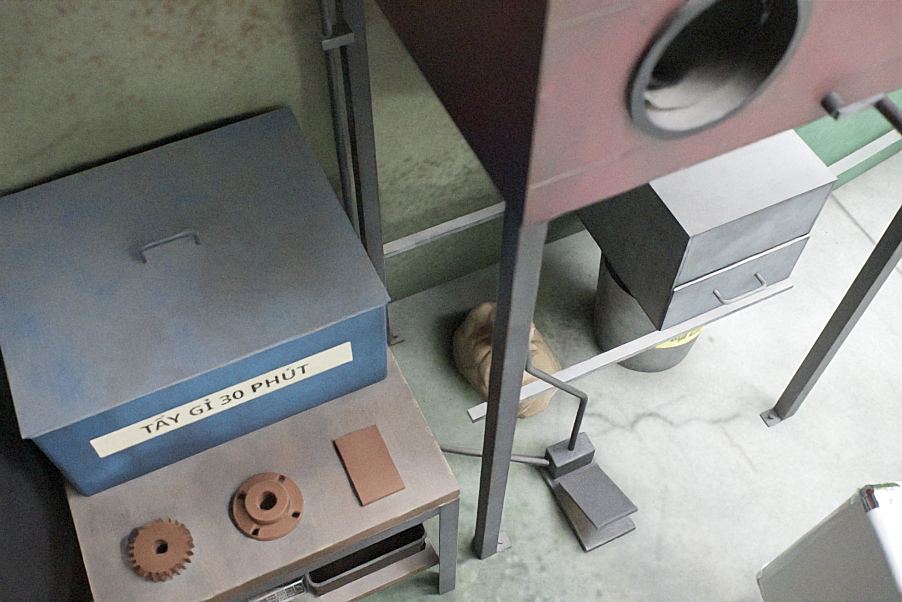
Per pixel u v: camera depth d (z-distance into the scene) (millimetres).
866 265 1390
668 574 1601
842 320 1489
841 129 1915
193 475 1235
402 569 1481
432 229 1633
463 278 1943
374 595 1577
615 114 773
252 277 1165
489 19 746
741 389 1803
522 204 824
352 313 1137
